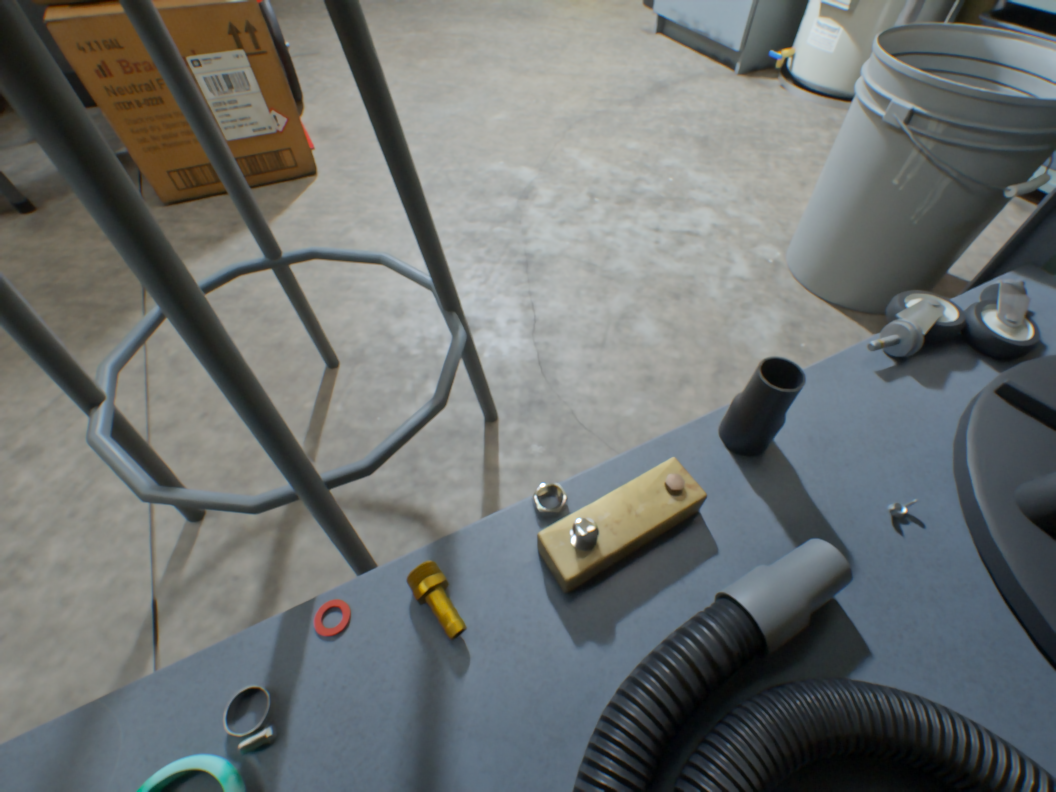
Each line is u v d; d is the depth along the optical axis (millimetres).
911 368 527
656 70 1608
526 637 353
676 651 313
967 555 399
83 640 523
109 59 845
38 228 983
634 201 1100
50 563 573
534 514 412
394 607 363
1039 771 279
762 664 345
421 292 889
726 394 756
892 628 362
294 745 310
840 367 525
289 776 301
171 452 669
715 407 740
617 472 439
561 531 372
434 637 351
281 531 603
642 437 703
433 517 619
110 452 406
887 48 762
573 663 343
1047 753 317
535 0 2086
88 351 781
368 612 361
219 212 1034
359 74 335
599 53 1696
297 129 1053
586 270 940
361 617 358
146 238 230
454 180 1139
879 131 702
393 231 1006
